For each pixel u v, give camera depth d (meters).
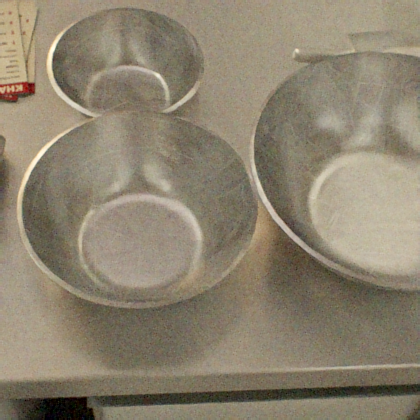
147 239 0.778
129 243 0.775
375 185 0.830
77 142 0.770
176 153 0.794
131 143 0.793
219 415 0.951
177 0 0.972
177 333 0.729
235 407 0.933
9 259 0.762
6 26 0.923
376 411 0.973
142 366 0.710
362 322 0.746
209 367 0.713
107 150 0.790
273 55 0.930
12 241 0.773
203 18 0.957
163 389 0.729
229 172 0.765
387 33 0.936
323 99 0.829
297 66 0.922
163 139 0.791
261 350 0.725
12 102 0.869
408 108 0.842
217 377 0.716
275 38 0.945
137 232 0.782
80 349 0.715
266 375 0.719
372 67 0.826
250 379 0.723
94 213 0.791
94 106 0.867
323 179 0.830
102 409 0.924
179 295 0.730
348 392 1.301
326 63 0.811
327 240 0.789
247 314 0.744
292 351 0.726
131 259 0.765
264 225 0.799
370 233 0.797
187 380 0.717
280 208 0.775
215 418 0.958
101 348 0.717
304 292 0.760
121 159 0.798
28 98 0.873
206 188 0.789
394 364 0.725
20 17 0.935
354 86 0.834
